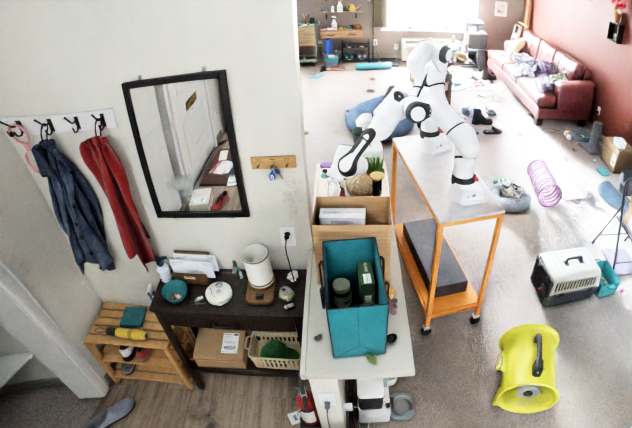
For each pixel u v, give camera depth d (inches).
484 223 140.09
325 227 62.53
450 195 87.41
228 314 68.23
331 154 179.78
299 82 62.71
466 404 83.57
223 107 59.85
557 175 166.17
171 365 78.64
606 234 124.86
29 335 65.56
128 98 57.27
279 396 85.33
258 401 83.65
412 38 292.94
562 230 135.70
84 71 54.64
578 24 206.28
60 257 70.70
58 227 70.63
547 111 201.57
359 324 52.50
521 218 142.03
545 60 229.01
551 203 147.81
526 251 127.50
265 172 67.43
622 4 156.60
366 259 63.71
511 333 86.11
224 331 85.24
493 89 250.42
